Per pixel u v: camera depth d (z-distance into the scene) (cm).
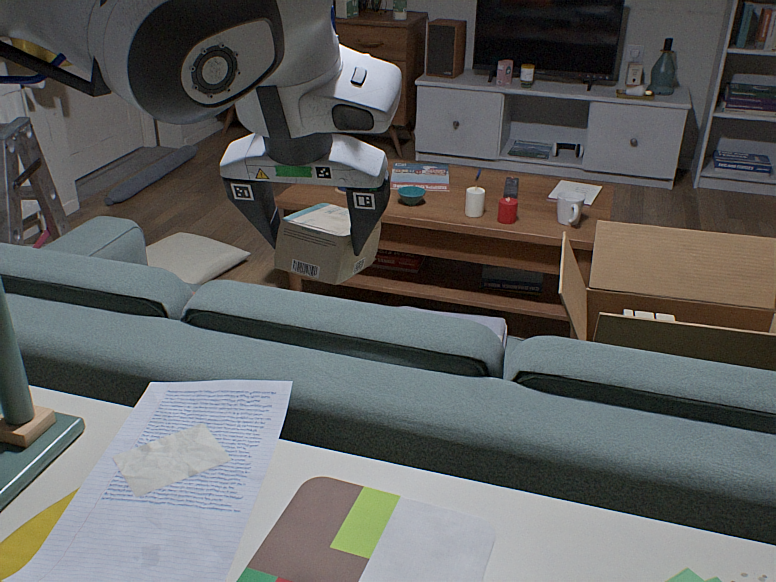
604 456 95.9
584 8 389.6
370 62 60.8
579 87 406.8
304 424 105.7
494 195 270.3
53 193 241.7
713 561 83.6
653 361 105.7
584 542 85.7
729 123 413.4
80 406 105.5
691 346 128.8
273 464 96.0
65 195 354.8
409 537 85.6
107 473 93.6
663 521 95.4
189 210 364.9
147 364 111.6
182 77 47.6
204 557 82.5
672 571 82.3
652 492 94.4
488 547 84.6
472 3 427.0
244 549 83.8
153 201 374.0
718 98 401.6
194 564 81.7
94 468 94.3
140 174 387.0
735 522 92.8
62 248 185.7
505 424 100.0
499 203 246.6
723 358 129.6
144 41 46.1
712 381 102.4
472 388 106.8
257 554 83.0
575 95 392.7
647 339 129.8
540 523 88.1
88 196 378.0
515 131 448.5
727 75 403.3
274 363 111.3
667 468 94.1
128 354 113.0
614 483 95.3
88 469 94.5
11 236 209.7
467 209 252.1
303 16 52.9
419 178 282.6
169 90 47.9
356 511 88.9
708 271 158.2
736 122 412.2
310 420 105.1
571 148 432.5
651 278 160.3
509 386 107.4
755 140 413.5
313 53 55.7
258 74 51.2
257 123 59.1
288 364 111.2
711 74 406.3
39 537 84.5
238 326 118.3
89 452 97.2
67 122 383.4
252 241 335.5
